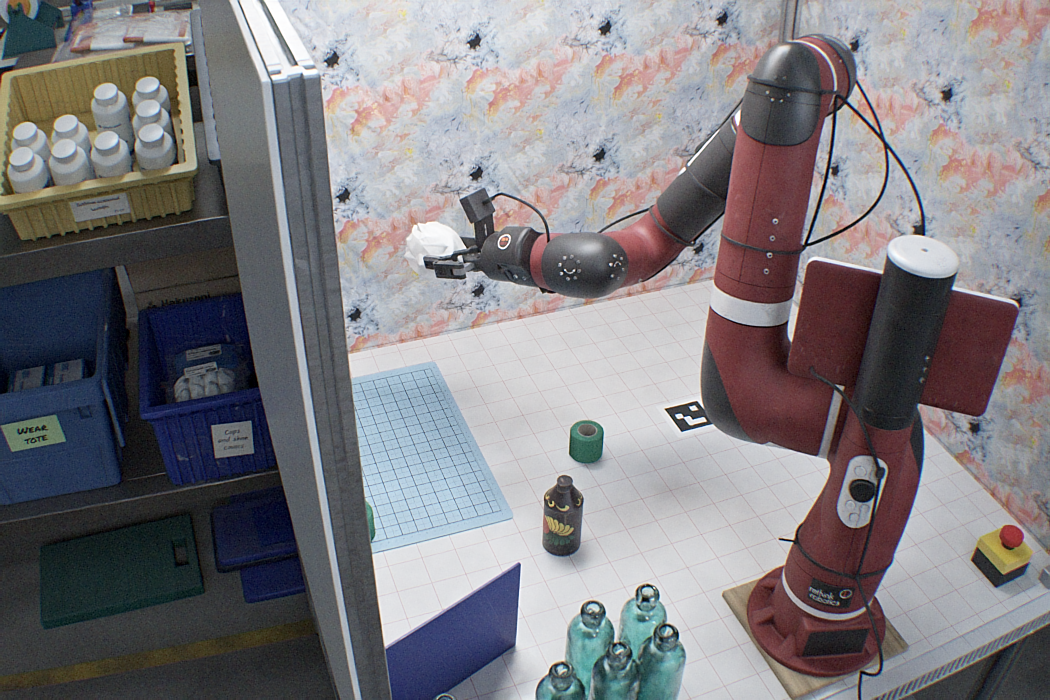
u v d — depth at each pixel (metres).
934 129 1.506
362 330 1.882
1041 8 1.221
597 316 2.003
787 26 1.798
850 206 1.777
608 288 1.349
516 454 1.651
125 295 3.564
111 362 2.032
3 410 1.876
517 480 1.597
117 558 2.407
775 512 1.518
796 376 1.181
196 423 2.047
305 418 0.682
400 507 1.543
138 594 2.307
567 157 1.828
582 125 1.801
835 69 1.112
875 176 1.686
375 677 0.868
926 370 1.027
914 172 1.579
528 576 1.421
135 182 1.673
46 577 2.340
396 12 1.565
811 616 1.227
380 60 1.602
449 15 1.599
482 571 1.430
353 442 0.700
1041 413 1.381
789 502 1.536
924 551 1.428
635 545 1.469
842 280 1.052
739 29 1.799
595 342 1.925
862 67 1.652
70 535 2.517
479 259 1.470
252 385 2.434
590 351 1.900
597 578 1.415
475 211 1.456
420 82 1.648
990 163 1.397
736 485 1.574
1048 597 1.330
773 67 1.079
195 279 2.371
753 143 1.108
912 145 1.569
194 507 2.621
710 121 1.892
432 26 1.599
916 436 1.152
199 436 2.069
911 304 0.972
